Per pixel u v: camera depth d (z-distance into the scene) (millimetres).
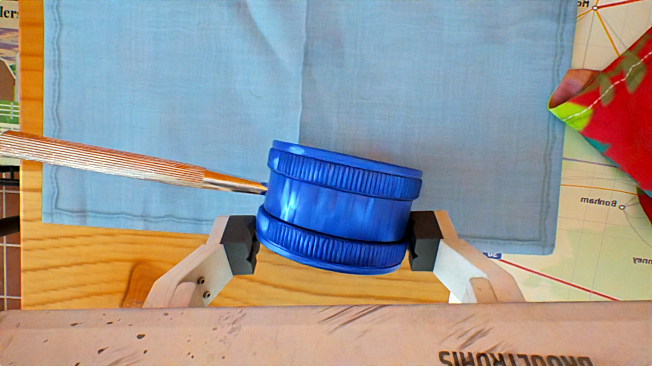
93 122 165
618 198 162
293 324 84
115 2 161
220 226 127
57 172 168
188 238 170
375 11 158
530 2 156
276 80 162
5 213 980
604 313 83
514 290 98
